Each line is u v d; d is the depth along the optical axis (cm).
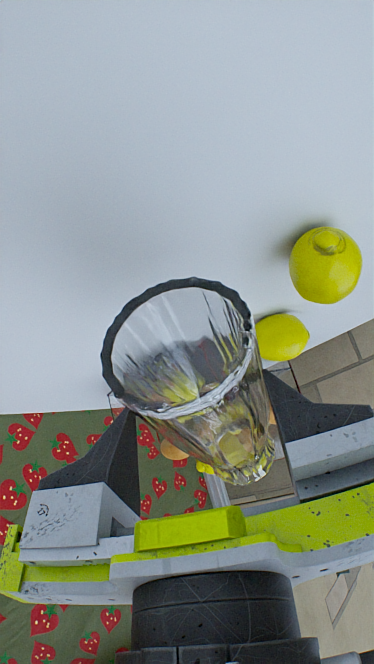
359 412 12.3
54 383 55.0
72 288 30.6
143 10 11.1
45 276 27.6
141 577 8.9
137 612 8.8
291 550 9.6
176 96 15.9
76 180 19.4
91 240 25.2
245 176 23.3
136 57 13.2
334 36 13.7
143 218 24.7
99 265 28.6
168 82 15.0
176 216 25.6
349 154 23.2
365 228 35.0
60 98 14.1
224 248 31.8
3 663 40.3
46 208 20.7
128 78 14.2
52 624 50.5
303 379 106.7
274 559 8.4
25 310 31.5
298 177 24.6
